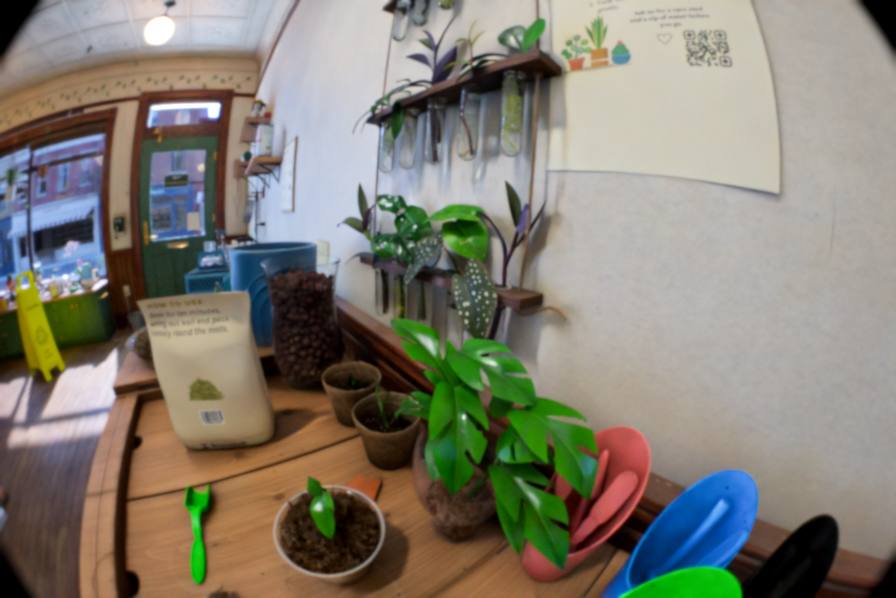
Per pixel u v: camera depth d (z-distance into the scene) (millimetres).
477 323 298
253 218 2361
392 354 509
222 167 2538
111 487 161
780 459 127
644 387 231
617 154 217
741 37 94
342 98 614
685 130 167
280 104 1246
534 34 212
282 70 1261
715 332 179
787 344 131
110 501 144
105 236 1767
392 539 246
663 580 80
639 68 176
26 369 822
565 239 274
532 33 216
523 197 301
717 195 162
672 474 209
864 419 64
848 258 82
